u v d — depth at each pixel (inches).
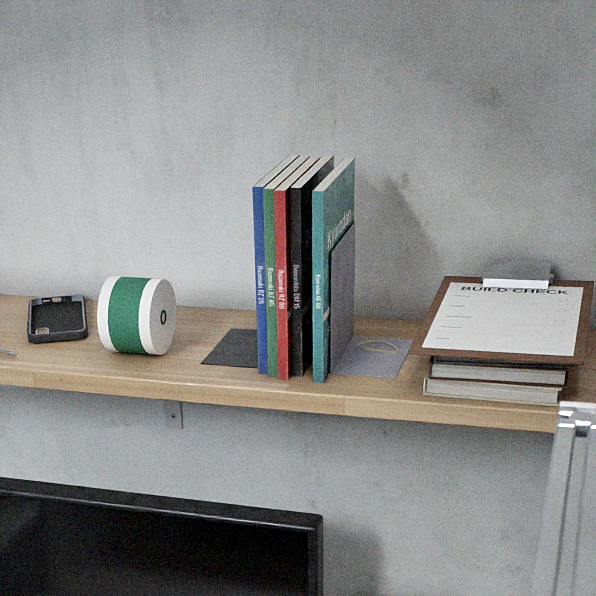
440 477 57.76
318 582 56.51
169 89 52.10
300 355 47.88
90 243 57.43
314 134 50.97
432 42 47.53
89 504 58.42
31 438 65.16
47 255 58.61
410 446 57.40
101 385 50.03
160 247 56.26
